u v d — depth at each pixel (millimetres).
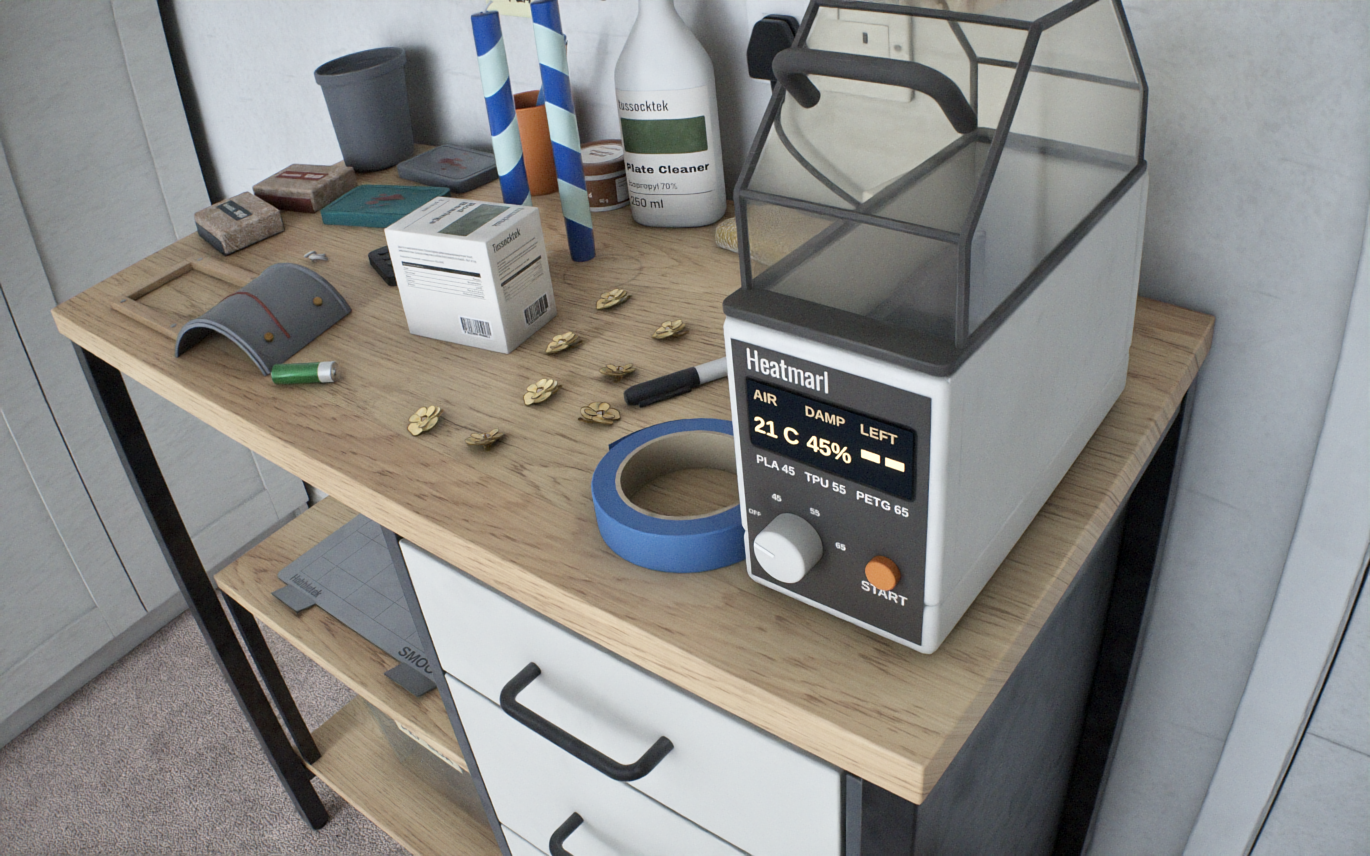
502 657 679
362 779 1288
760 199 414
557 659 630
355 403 710
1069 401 526
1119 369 593
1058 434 526
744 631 504
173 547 1083
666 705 576
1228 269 692
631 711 606
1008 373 438
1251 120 627
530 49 1005
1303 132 607
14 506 1418
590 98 992
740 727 541
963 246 367
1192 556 831
